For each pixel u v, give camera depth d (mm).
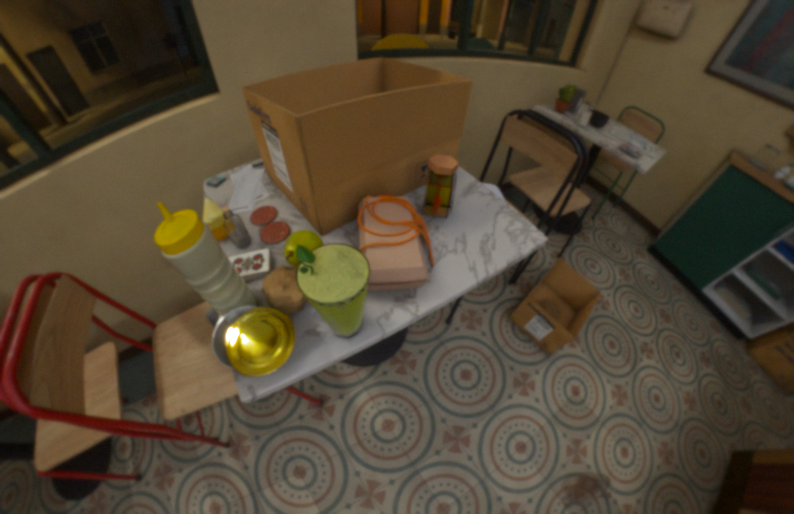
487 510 732
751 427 732
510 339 1166
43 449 409
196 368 625
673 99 1135
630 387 972
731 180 860
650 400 917
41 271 544
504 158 1575
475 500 759
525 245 533
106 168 525
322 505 752
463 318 1238
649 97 1268
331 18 580
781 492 408
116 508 620
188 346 663
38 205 446
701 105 1003
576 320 1115
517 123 889
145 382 972
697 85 970
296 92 564
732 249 958
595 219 1735
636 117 1371
